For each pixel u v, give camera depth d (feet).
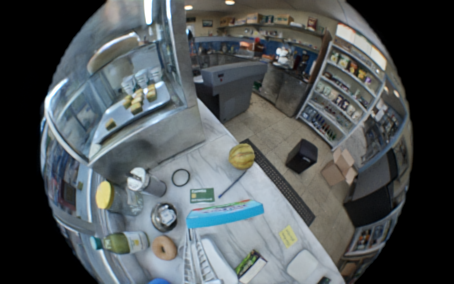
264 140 5.396
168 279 0.416
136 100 0.889
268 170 4.338
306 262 0.495
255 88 8.433
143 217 0.811
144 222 0.780
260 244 0.732
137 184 0.670
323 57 3.121
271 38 5.575
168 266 0.528
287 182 3.998
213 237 0.783
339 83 3.166
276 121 6.408
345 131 3.853
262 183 1.124
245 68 3.501
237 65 3.449
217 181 1.136
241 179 1.155
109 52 0.251
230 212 0.529
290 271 0.469
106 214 0.530
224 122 5.592
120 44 0.276
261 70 4.220
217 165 1.256
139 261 0.463
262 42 6.433
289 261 0.566
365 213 1.403
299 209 3.243
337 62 2.710
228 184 1.118
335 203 3.107
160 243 0.626
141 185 0.671
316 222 2.801
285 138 5.532
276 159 4.707
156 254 0.543
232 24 6.536
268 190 1.073
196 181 1.127
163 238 0.670
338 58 2.405
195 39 2.300
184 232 0.790
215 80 2.968
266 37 5.576
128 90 1.122
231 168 1.236
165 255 0.567
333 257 1.397
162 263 0.535
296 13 2.499
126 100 0.936
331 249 1.754
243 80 4.002
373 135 4.401
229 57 8.574
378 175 1.312
